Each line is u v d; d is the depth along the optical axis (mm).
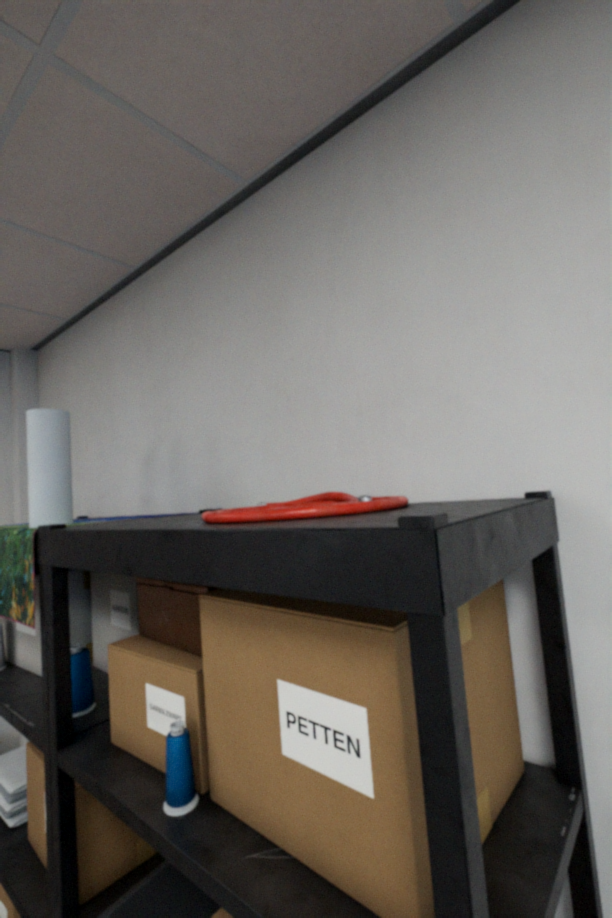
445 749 370
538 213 773
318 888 543
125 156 1079
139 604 975
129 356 1700
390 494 957
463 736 378
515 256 797
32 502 1104
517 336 793
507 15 811
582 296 729
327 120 1017
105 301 1835
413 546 389
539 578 716
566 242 745
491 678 671
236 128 1022
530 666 774
